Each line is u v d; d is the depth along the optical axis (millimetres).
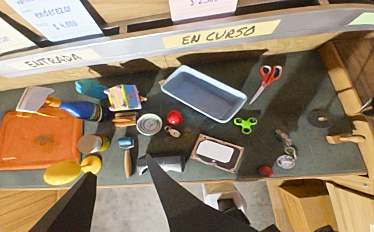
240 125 414
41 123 489
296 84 424
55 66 208
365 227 364
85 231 66
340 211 446
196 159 380
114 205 1201
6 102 541
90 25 161
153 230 1120
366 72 370
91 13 159
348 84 372
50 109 497
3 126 505
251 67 454
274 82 433
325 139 378
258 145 395
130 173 403
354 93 361
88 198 75
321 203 738
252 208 1078
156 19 166
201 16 160
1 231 716
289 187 905
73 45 171
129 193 1211
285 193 873
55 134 471
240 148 374
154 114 429
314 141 380
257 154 389
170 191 57
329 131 382
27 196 899
